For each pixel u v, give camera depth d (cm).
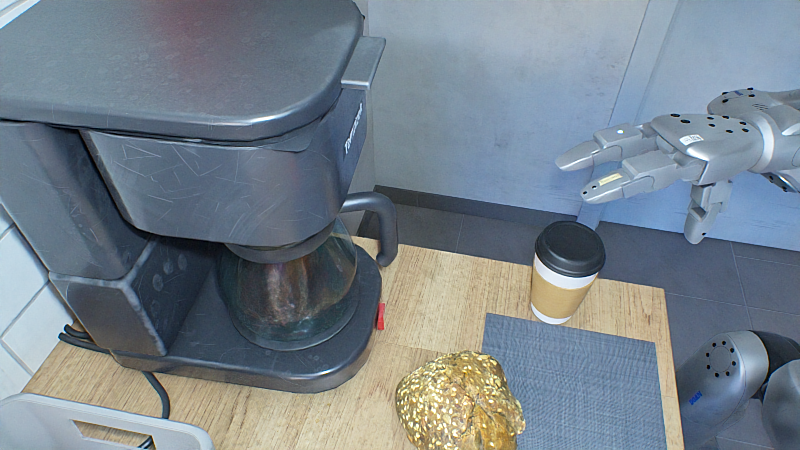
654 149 53.7
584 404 52.2
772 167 51.3
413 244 188.8
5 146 33.9
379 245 66.3
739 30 140.8
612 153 52.6
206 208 35.1
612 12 139.0
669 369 54.9
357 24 37.7
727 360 81.3
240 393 53.1
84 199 37.6
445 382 49.4
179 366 51.6
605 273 180.1
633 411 51.8
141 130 31.3
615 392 53.1
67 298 45.9
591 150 52.8
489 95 163.5
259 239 36.6
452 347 56.6
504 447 47.4
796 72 145.0
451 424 46.9
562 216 189.0
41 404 43.9
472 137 175.5
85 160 37.0
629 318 59.1
